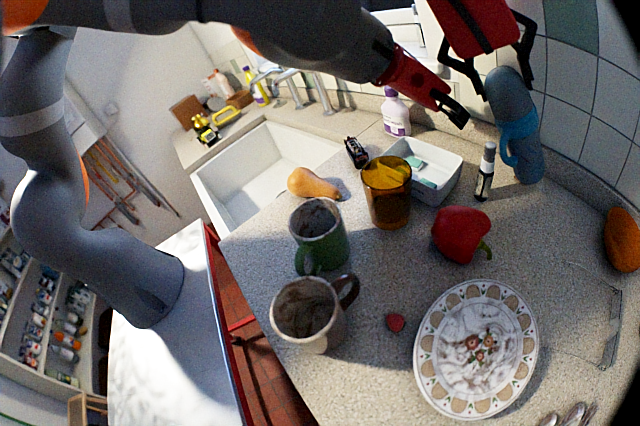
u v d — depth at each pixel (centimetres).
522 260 19.3
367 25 18.9
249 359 116.0
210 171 103.7
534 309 14.4
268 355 113.4
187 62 149.9
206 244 65.3
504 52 18.5
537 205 21.1
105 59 121.5
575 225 13.8
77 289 152.0
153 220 197.8
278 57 21.8
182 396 34.0
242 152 106.0
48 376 73.0
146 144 166.2
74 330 129.0
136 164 169.6
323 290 27.8
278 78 60.4
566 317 9.6
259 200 101.4
